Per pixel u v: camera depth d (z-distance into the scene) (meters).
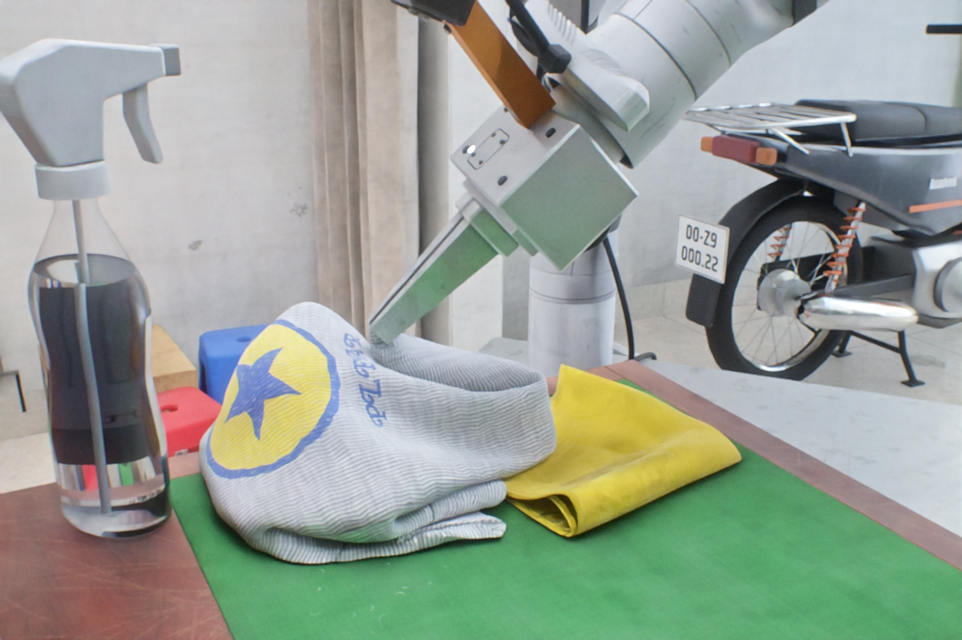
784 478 0.597
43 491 0.579
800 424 1.053
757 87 3.326
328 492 0.509
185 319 2.612
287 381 0.537
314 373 0.542
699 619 0.465
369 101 2.190
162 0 2.352
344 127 2.316
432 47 2.195
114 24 2.317
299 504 0.507
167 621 0.462
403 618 0.465
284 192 2.639
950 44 3.720
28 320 2.422
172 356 2.322
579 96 0.530
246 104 2.521
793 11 0.554
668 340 3.188
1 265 2.355
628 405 0.649
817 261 2.773
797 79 3.402
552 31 0.502
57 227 2.391
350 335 0.591
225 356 2.388
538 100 0.543
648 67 0.527
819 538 0.533
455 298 2.315
